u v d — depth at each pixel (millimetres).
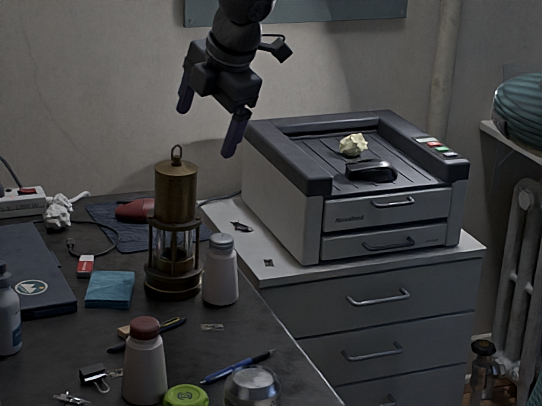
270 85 2249
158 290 1602
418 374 2183
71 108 2102
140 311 1569
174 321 1523
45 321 1528
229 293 1586
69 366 1419
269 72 2235
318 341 2047
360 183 2001
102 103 2122
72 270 1683
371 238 2007
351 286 2023
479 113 2487
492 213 2627
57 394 1356
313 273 1973
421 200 2017
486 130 2474
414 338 2138
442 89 2316
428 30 2341
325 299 2012
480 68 2435
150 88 2148
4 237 1735
